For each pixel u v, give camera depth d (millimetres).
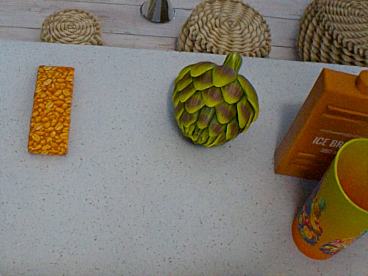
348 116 440
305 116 467
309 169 514
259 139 571
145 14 888
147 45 851
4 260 487
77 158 561
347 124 449
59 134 563
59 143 556
